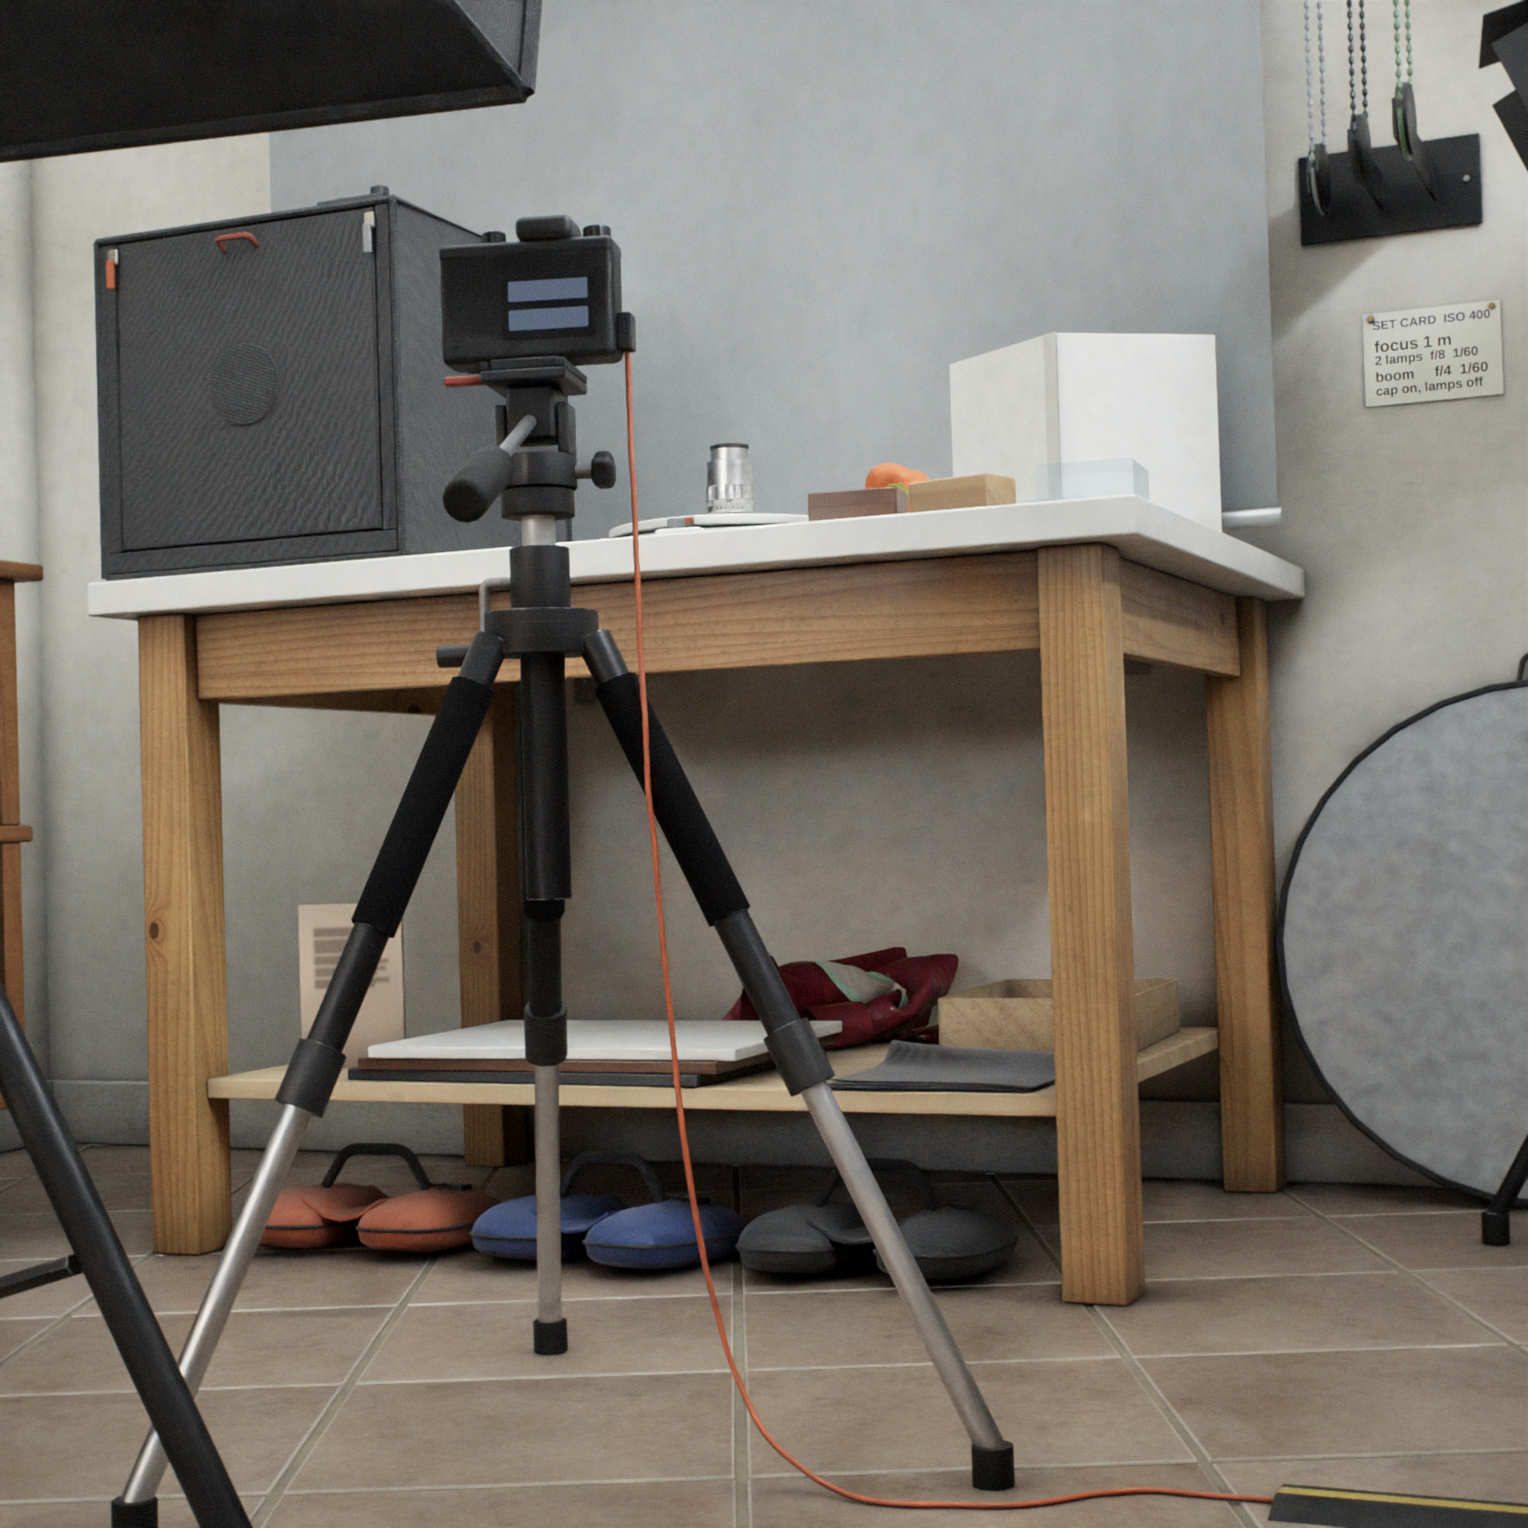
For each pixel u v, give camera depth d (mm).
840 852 2947
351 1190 2513
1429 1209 2507
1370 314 2694
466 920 3056
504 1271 2316
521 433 1607
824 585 2204
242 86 1296
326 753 3251
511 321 1649
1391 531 2684
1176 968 2776
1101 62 2676
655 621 2273
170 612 2468
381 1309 2150
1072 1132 2082
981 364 2641
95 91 1313
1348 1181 2682
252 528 2417
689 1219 2285
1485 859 2582
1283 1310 2027
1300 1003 2621
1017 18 2716
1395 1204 2544
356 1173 3018
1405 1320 1973
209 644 2480
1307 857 2658
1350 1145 2682
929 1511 1472
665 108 2894
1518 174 2634
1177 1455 1582
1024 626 2126
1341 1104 2575
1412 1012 2572
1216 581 2481
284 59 1279
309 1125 3241
